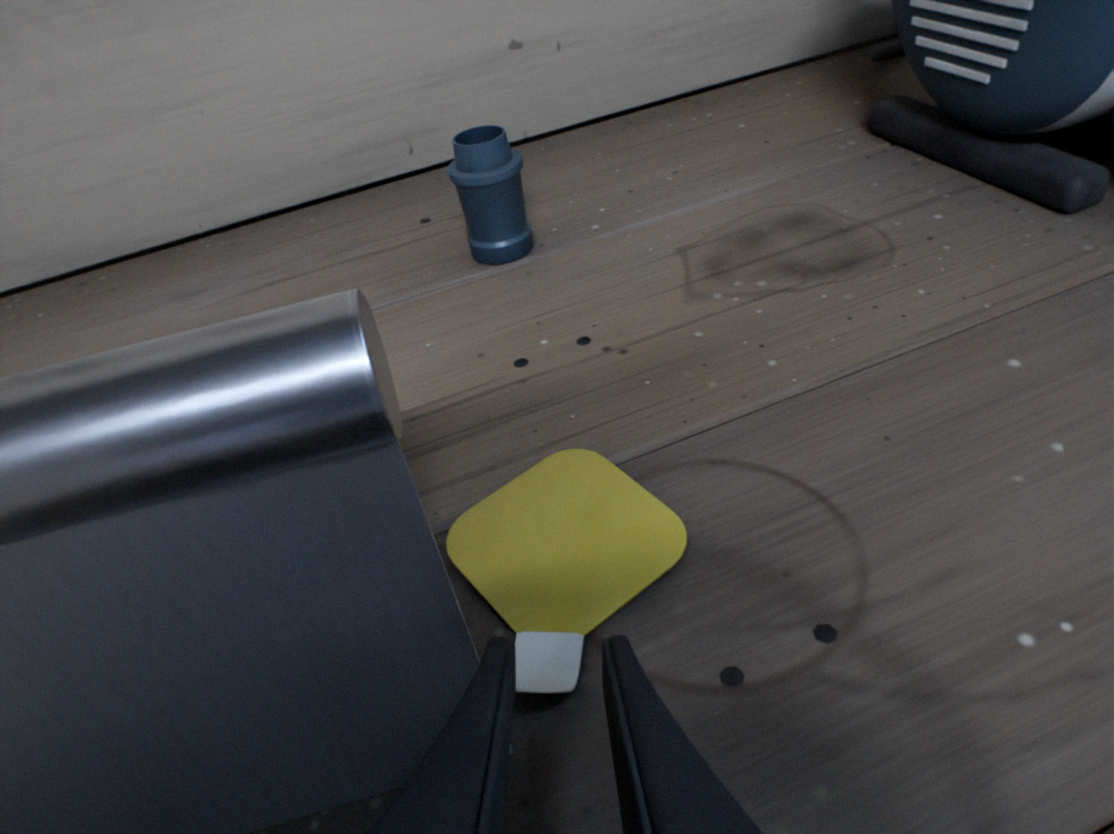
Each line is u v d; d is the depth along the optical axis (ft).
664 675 0.579
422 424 0.852
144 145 1.241
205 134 1.265
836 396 0.789
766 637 0.591
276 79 1.259
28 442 0.293
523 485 0.729
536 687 0.557
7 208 1.218
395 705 0.482
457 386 0.897
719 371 0.848
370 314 0.349
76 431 0.295
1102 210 0.988
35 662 0.392
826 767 0.510
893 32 1.627
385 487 0.377
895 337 0.849
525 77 1.403
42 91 1.153
